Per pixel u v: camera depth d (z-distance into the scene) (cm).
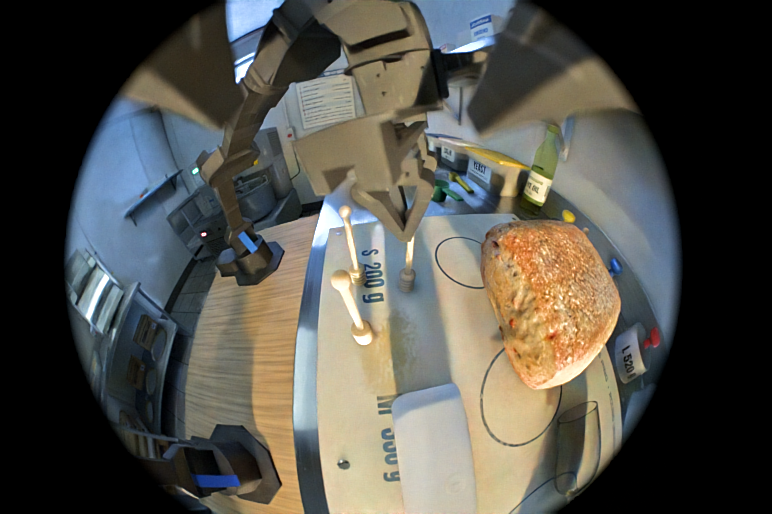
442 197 38.2
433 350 16.1
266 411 22.4
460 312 18.7
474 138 62.4
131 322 50.3
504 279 11.3
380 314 19.7
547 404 8.3
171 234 130.8
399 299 20.9
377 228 31.3
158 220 104.1
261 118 12.3
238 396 23.5
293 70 6.6
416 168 8.0
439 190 36.7
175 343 91.8
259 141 107.3
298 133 151.3
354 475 7.6
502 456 6.3
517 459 5.2
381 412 12.3
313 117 139.4
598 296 6.4
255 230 144.5
